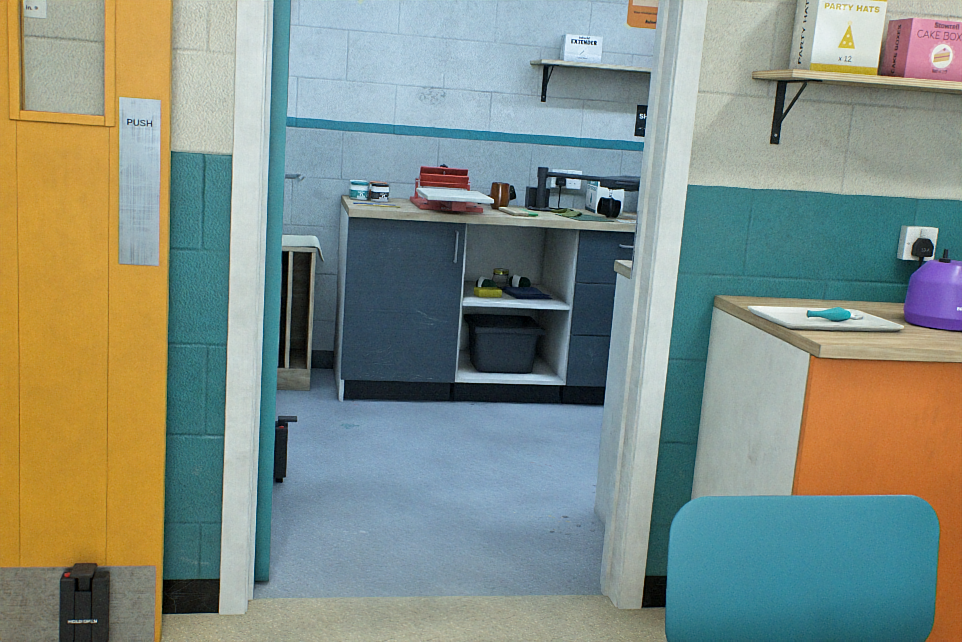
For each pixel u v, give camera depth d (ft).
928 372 7.610
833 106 8.998
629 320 9.370
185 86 8.089
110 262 7.657
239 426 8.632
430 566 10.151
